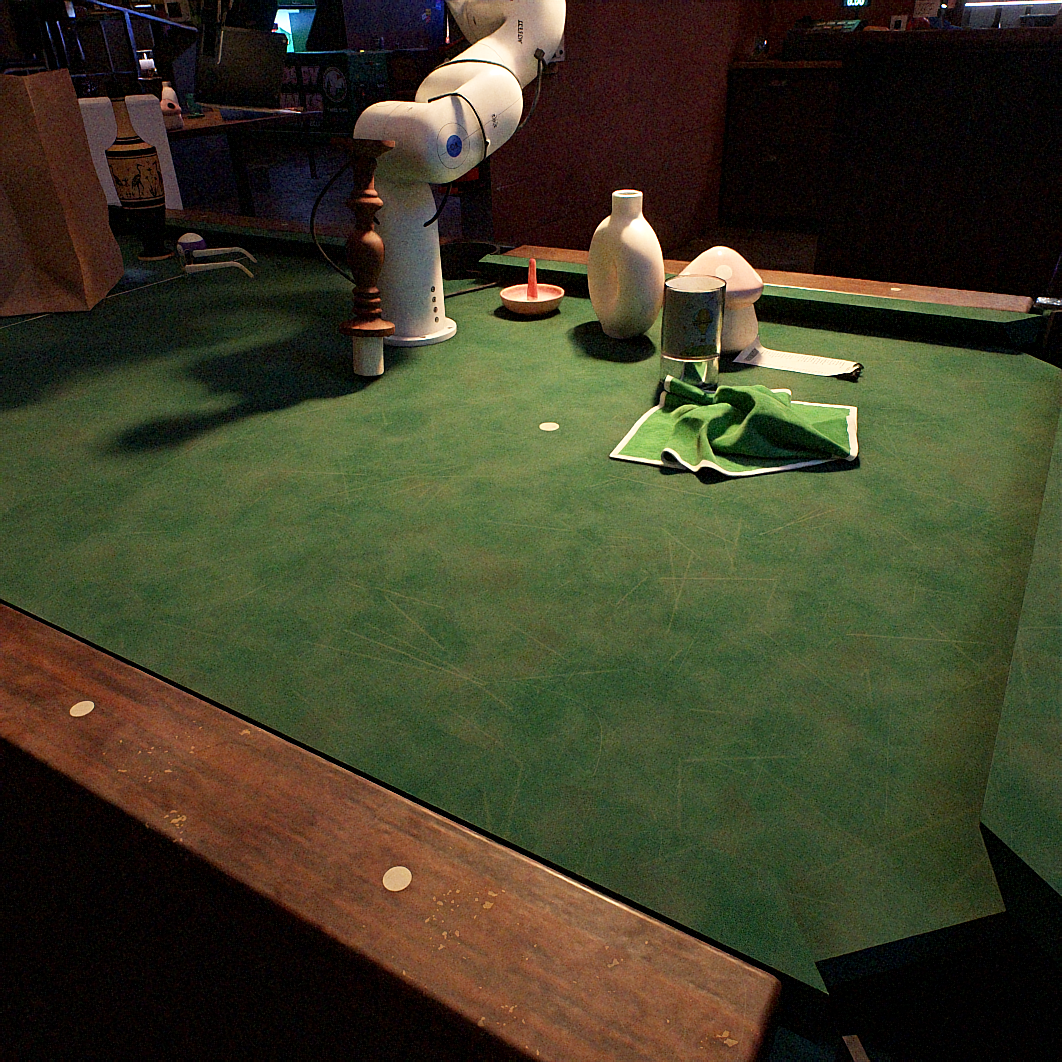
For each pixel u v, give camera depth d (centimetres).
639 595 69.8
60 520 83.7
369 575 73.6
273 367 119.8
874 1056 47.8
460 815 45.9
